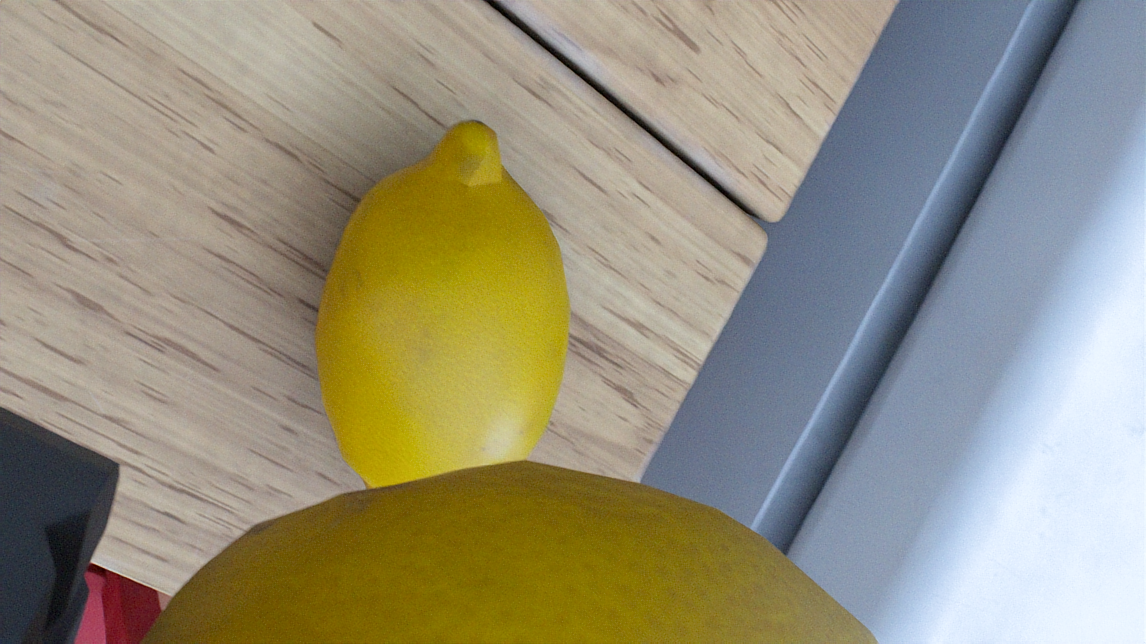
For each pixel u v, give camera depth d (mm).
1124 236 268
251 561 52
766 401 337
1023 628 287
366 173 224
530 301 197
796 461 320
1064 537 284
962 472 273
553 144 241
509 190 201
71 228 199
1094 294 269
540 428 211
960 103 324
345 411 200
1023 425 269
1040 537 279
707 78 255
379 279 192
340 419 202
